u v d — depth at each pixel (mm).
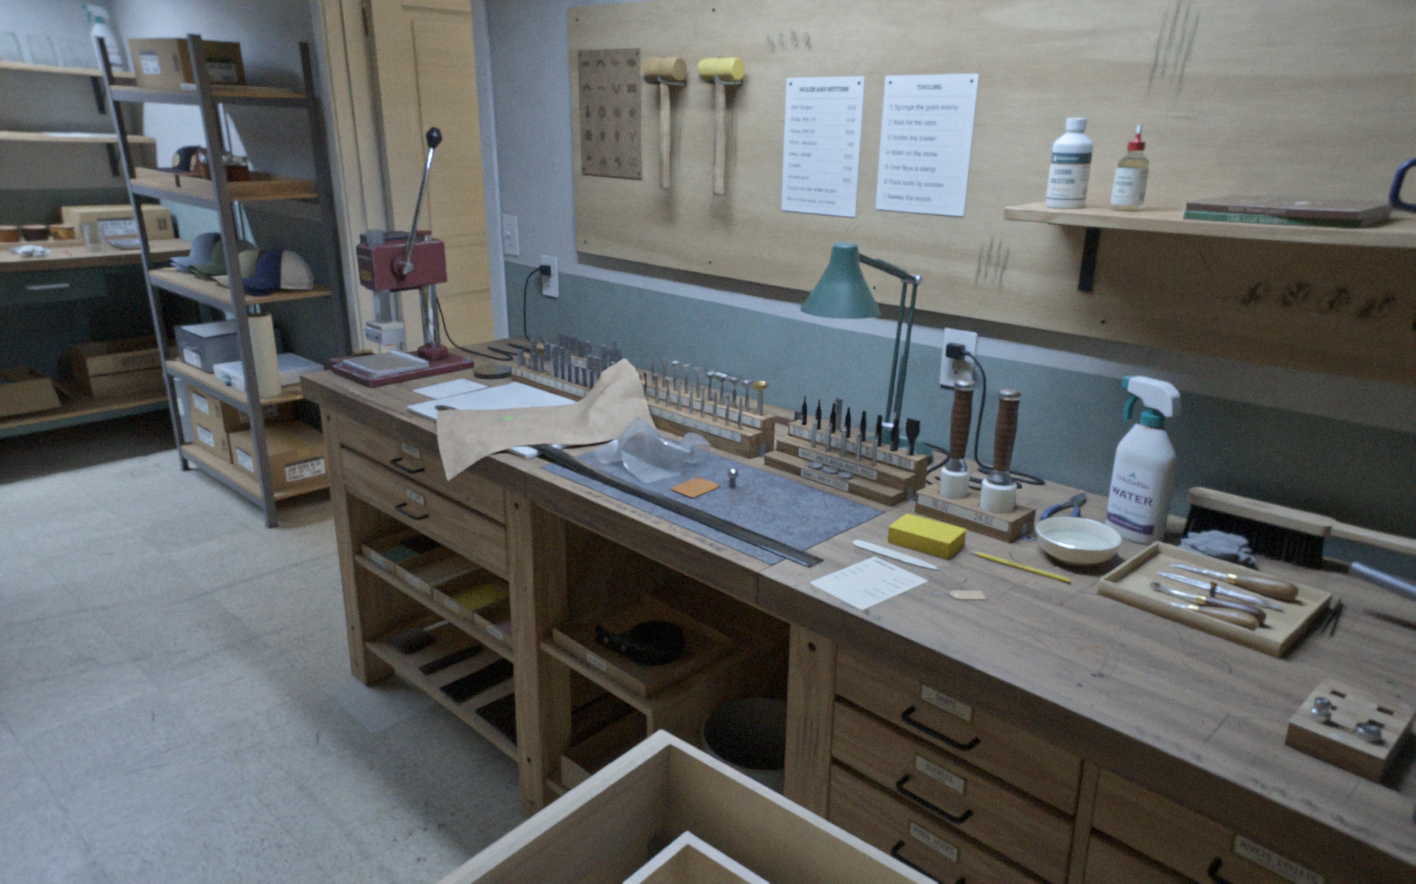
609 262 2687
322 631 3120
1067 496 1830
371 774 2469
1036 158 1770
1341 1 1436
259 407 3715
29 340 4880
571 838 1057
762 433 2014
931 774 1413
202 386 4022
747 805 1094
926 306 1992
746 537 1635
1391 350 1476
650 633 2107
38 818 2357
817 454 1914
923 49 1877
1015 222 1823
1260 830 1072
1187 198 1613
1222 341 1624
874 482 1827
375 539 2733
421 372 2562
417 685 2608
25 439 4824
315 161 3650
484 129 2930
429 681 2593
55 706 2761
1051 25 1704
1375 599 1473
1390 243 1307
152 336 5018
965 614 1406
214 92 3373
